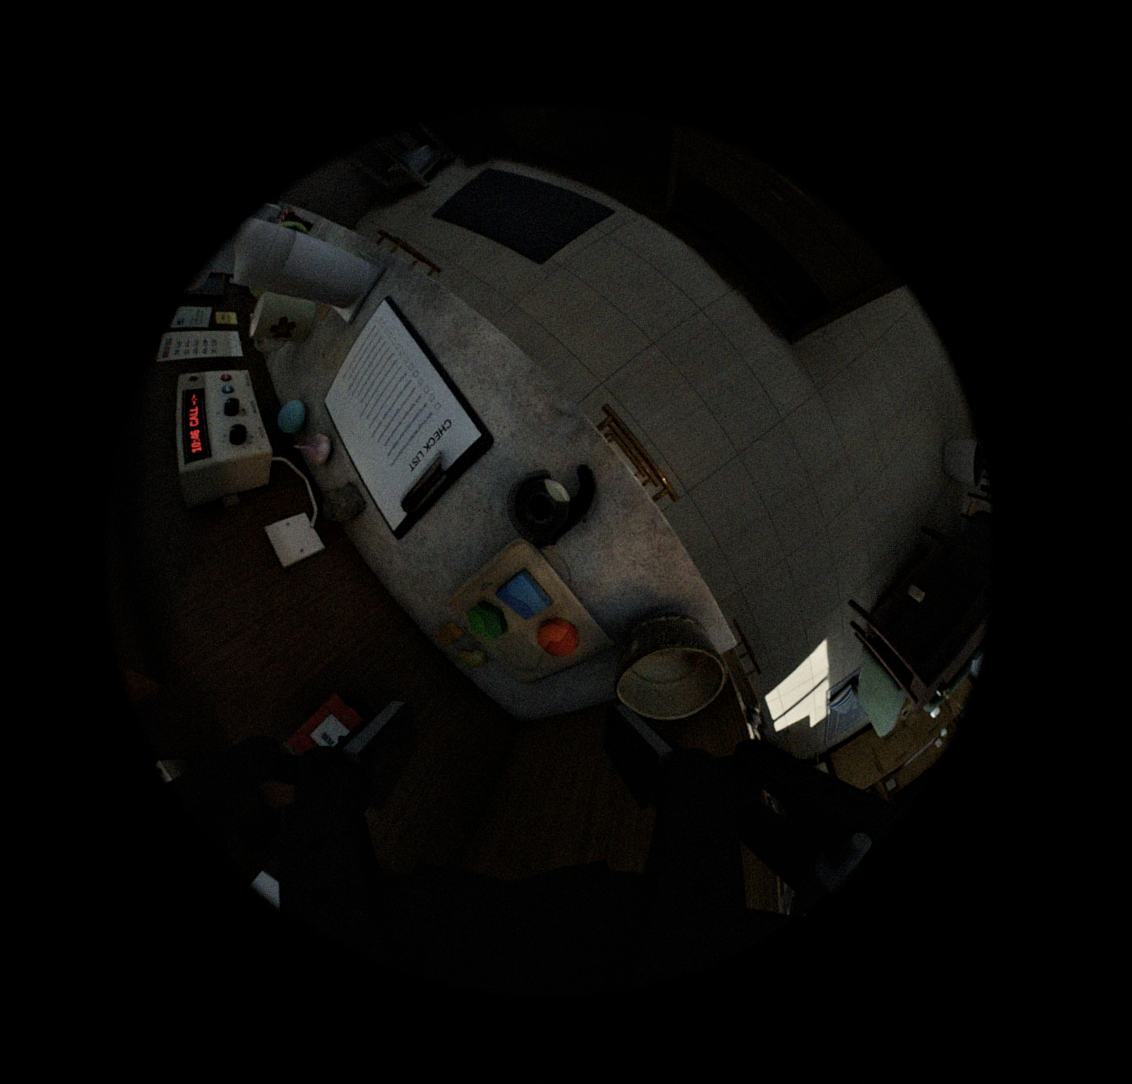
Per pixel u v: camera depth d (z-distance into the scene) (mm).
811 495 797
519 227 628
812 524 838
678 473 983
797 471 789
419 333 220
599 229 576
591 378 929
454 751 316
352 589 347
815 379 586
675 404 876
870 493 636
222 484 174
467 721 371
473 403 243
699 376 796
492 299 855
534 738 385
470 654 387
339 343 245
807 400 647
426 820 206
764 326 586
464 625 373
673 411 890
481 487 278
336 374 265
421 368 235
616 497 244
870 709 633
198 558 134
